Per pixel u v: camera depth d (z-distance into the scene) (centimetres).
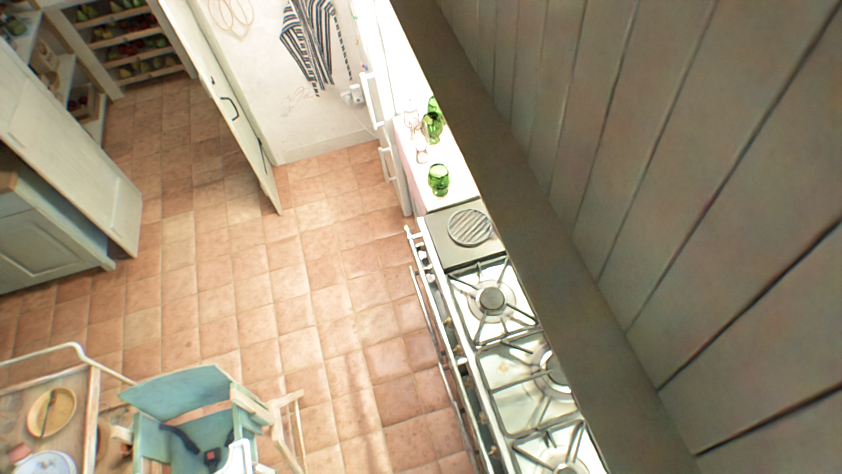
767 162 35.9
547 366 169.2
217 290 297.8
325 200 330.2
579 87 60.6
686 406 57.8
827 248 32.9
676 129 45.0
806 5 29.4
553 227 79.7
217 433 196.3
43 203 259.7
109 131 384.7
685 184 46.1
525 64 75.3
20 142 230.0
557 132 71.1
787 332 38.7
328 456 241.3
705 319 49.2
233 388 175.5
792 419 41.0
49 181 248.9
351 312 283.6
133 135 380.3
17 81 240.6
